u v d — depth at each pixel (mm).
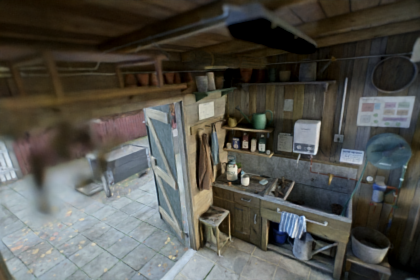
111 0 823
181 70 2250
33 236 3439
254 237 2945
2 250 3181
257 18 733
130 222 3647
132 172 5441
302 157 2798
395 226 2453
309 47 1490
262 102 2871
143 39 1234
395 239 2492
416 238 2377
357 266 2612
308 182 2833
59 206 4240
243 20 759
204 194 2950
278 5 824
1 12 815
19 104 633
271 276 2544
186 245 3082
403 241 2454
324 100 2482
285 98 2696
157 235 3309
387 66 2090
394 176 2320
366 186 2494
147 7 933
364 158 2421
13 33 192
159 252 2985
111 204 4207
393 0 1250
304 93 2575
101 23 1066
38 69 203
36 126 1255
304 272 2573
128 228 3502
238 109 2982
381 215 2498
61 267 2829
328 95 2431
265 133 2978
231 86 2897
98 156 233
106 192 4435
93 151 230
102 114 1584
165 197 3156
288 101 2684
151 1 876
